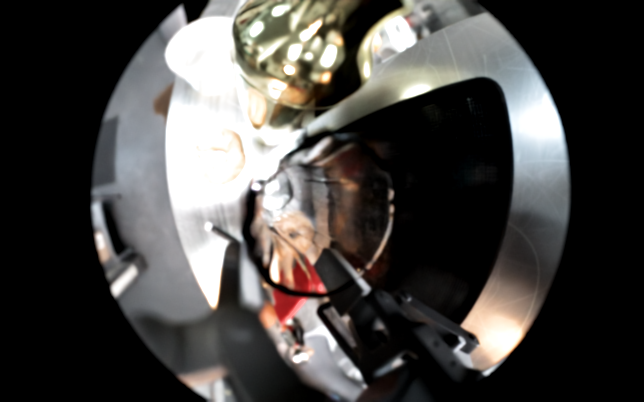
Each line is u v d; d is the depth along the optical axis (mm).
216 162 161
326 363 301
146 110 395
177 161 134
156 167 534
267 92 53
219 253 179
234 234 193
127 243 360
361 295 53
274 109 67
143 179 472
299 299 179
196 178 155
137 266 353
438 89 55
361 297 53
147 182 496
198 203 159
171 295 558
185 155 140
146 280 430
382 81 87
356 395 164
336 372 265
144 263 435
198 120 143
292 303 179
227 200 185
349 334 193
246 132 189
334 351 749
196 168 139
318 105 66
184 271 665
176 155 132
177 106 117
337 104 76
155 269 506
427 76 58
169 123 116
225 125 169
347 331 199
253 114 80
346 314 55
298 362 301
